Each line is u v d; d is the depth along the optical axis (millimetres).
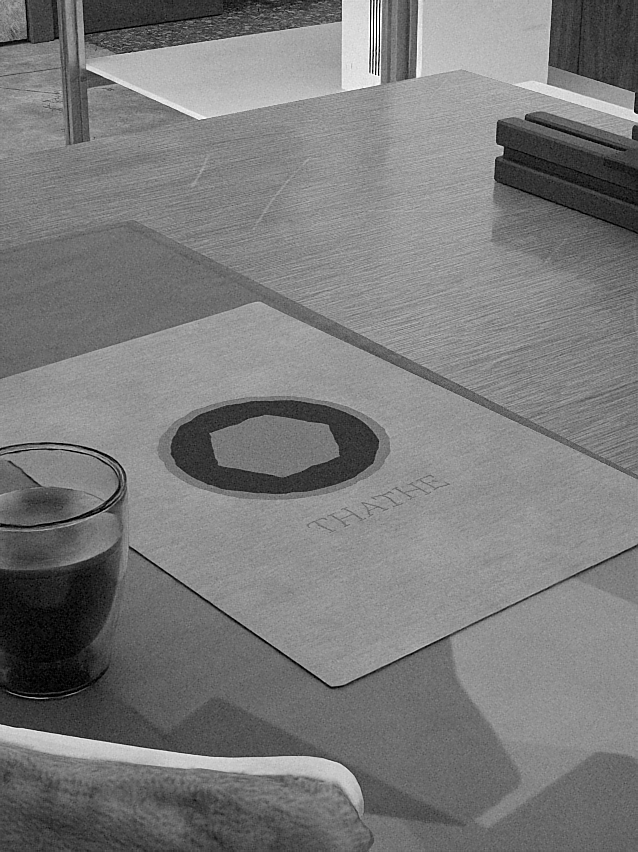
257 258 944
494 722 549
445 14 3179
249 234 980
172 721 550
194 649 588
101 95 4280
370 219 1004
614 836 498
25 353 821
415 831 500
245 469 708
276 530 662
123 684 569
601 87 3453
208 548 649
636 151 973
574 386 789
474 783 521
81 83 3633
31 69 4526
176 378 792
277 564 638
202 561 639
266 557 643
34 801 374
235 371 799
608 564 641
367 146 1141
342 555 644
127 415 755
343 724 548
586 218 1007
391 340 838
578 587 626
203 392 778
